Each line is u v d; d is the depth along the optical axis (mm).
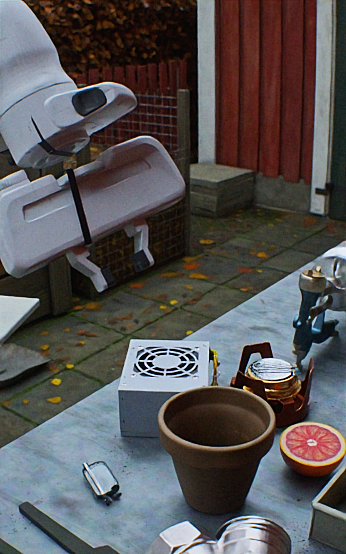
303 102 4246
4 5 599
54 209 615
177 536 537
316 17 3930
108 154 637
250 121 4538
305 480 698
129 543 620
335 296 938
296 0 3967
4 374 2590
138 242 661
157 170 664
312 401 840
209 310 3113
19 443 771
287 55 4167
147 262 653
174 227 3626
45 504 673
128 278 3445
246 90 4465
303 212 4538
